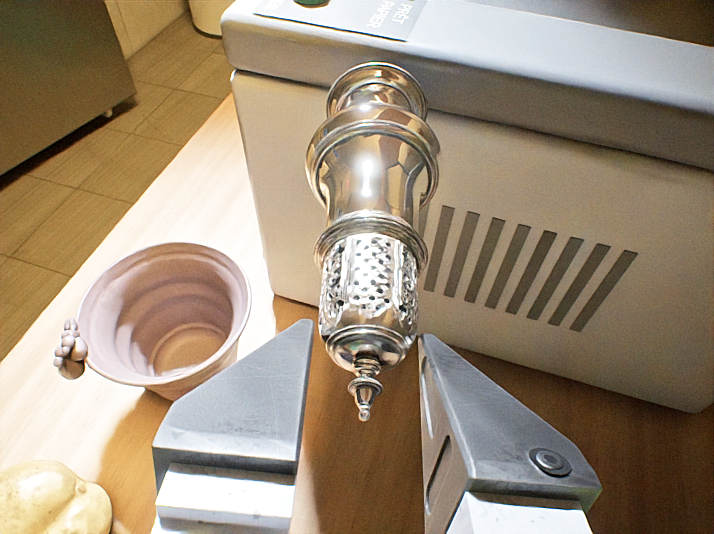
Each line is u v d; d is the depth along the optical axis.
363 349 0.130
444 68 0.213
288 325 0.396
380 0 0.238
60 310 0.398
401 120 0.171
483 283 0.312
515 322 0.332
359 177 0.163
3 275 1.348
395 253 0.143
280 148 0.278
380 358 0.132
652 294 0.273
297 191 0.301
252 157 0.291
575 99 0.204
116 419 0.344
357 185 0.160
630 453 0.339
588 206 0.243
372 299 0.166
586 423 0.352
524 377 0.373
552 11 0.317
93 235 1.447
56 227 1.463
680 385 0.327
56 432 0.337
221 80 1.972
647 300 0.278
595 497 0.093
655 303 0.278
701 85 0.200
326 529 0.305
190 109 1.846
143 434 0.338
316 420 0.348
